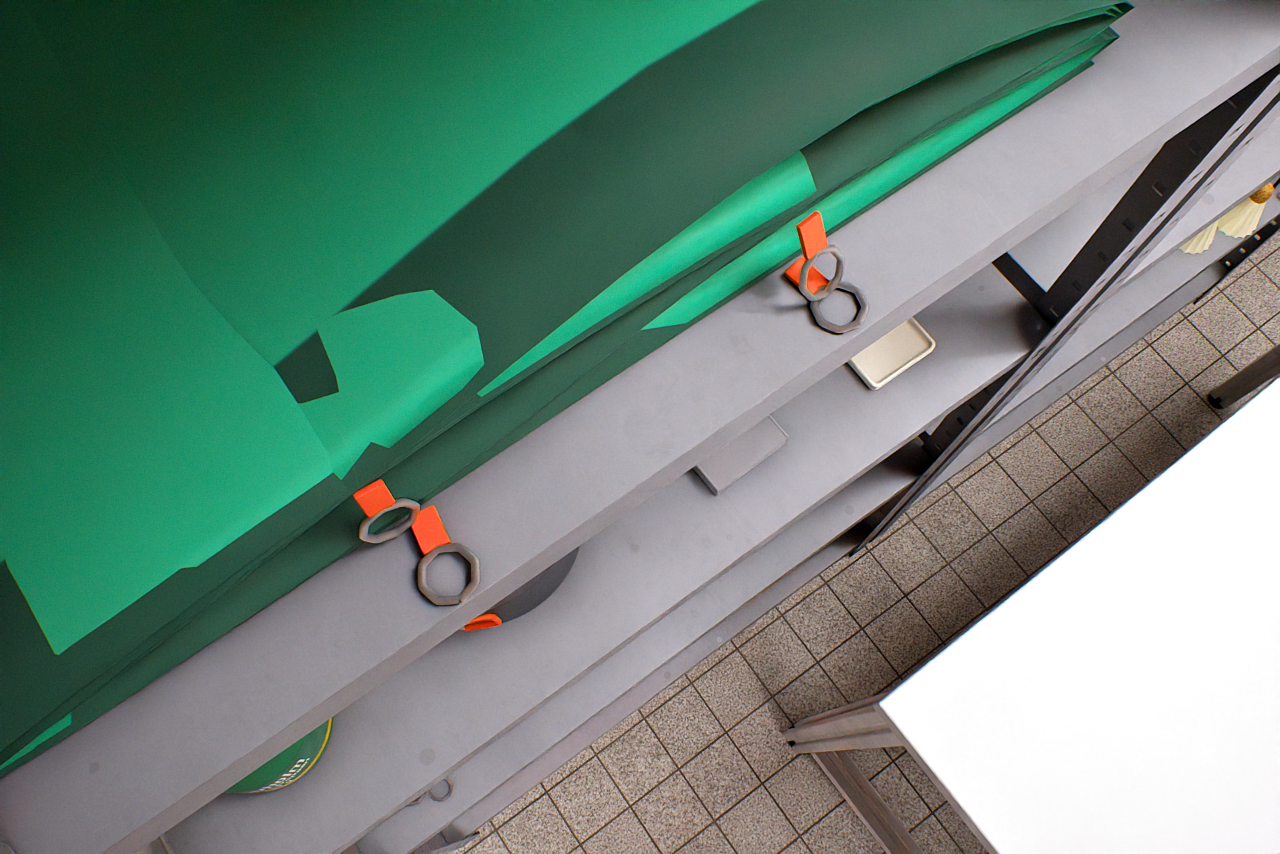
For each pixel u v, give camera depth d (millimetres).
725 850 1622
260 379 374
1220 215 960
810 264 422
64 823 372
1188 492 897
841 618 1748
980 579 1771
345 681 389
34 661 360
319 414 367
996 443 1751
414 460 400
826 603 1756
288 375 373
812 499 848
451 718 788
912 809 1643
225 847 757
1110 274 782
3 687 360
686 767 1665
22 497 375
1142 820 805
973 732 828
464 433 399
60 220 403
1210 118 628
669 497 849
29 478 377
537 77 371
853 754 1672
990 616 860
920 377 886
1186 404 1882
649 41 370
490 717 788
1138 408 1879
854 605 1755
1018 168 467
